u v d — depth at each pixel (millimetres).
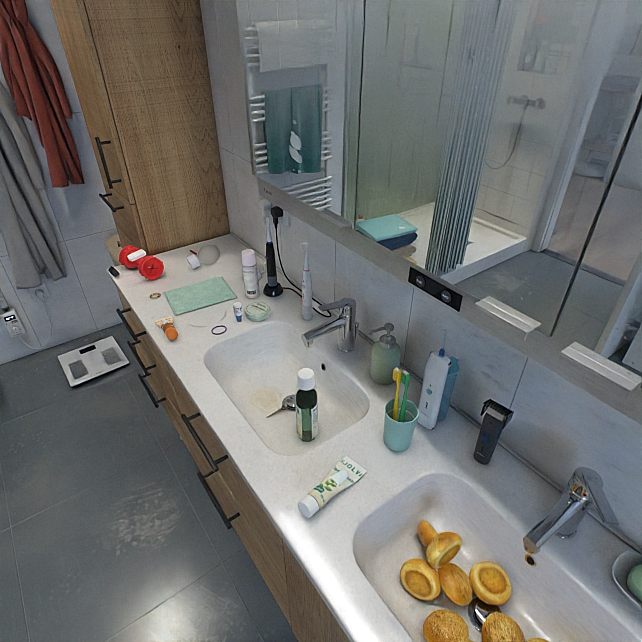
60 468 1931
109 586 1547
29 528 1715
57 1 1396
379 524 879
